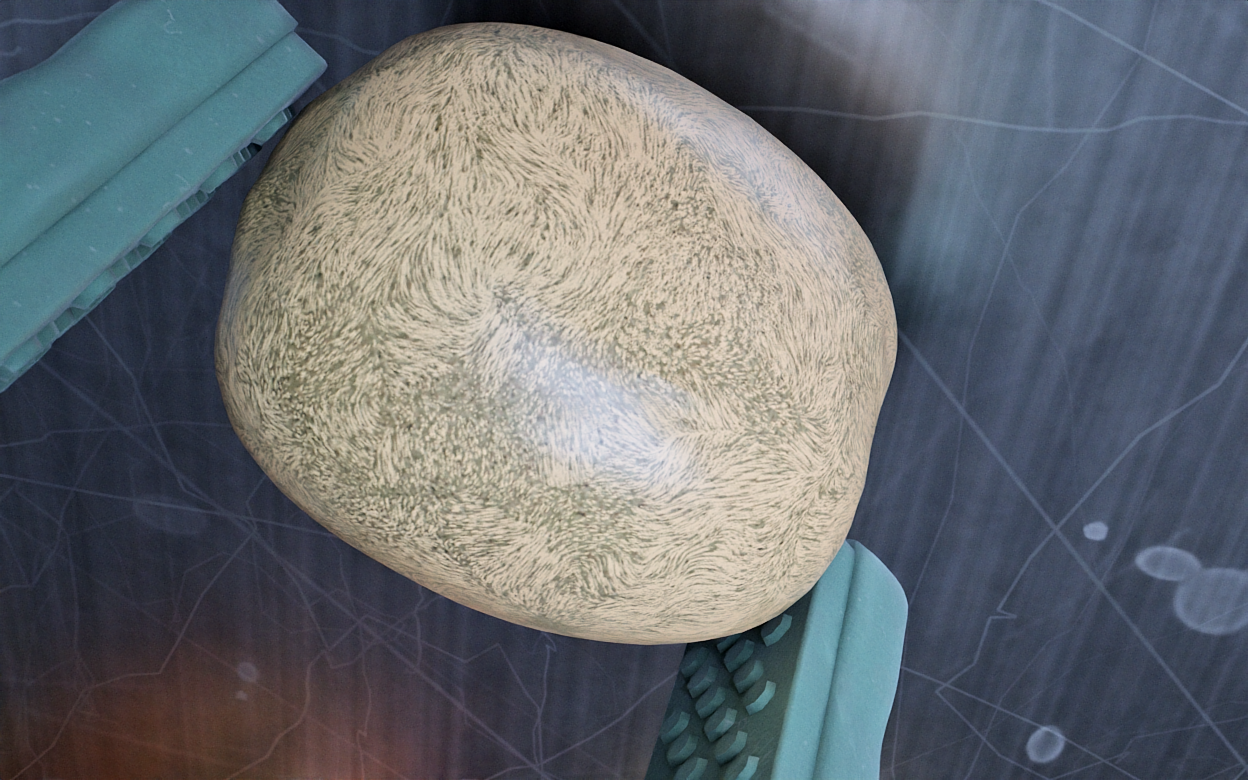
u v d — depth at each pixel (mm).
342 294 109
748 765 121
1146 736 194
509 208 112
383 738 201
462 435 111
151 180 102
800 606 137
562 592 118
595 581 118
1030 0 138
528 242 112
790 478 120
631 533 116
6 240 90
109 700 200
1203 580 178
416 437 110
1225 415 164
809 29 141
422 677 194
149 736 203
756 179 125
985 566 179
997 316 158
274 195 117
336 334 109
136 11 110
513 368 110
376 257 110
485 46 119
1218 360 160
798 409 120
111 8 111
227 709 200
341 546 182
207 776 208
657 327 115
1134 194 149
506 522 114
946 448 169
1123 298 156
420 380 109
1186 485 170
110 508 180
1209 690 189
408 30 143
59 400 171
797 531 123
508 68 118
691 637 127
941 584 181
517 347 110
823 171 149
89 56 105
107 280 97
